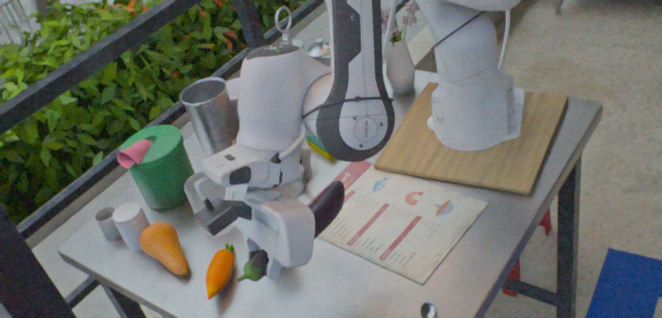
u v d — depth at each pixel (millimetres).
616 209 2085
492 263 1046
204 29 3203
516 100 1336
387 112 818
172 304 1118
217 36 3250
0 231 1213
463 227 1117
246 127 872
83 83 2728
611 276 1344
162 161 1253
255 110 852
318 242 1163
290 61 845
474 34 1136
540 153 1208
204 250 1207
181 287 1145
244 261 1163
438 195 1192
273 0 3550
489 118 1225
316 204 1007
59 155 2867
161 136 1293
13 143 2686
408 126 1357
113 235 1276
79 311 2224
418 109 1397
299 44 1569
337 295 1059
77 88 2884
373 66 804
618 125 2399
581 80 2661
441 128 1282
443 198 1183
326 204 1003
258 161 863
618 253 1386
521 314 1852
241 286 1118
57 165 2756
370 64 801
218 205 892
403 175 1255
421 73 1529
